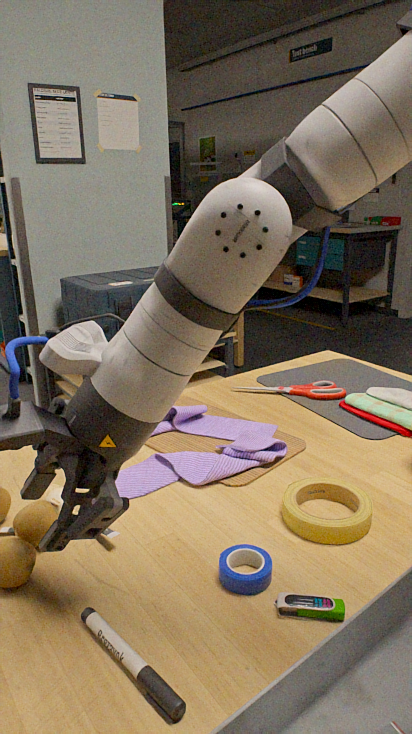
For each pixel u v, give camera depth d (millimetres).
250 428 822
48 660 428
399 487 666
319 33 5084
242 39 5937
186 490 671
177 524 603
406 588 445
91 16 2201
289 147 372
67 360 394
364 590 497
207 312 373
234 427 827
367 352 4000
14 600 493
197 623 463
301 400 937
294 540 571
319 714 374
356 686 395
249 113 6147
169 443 788
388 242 4962
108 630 440
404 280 4893
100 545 570
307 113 5431
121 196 2501
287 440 789
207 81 6653
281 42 5507
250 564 534
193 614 474
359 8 4540
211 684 404
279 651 433
